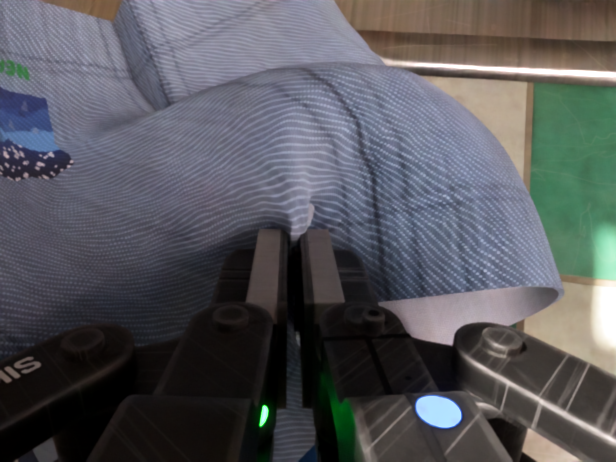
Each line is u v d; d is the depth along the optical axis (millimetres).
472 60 171
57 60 139
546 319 151
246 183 103
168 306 104
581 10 172
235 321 60
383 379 52
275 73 103
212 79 156
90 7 199
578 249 155
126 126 125
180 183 113
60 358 54
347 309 64
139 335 94
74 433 53
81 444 54
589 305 151
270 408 65
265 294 72
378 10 182
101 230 113
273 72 104
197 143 111
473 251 93
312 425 117
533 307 116
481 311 120
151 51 153
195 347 57
